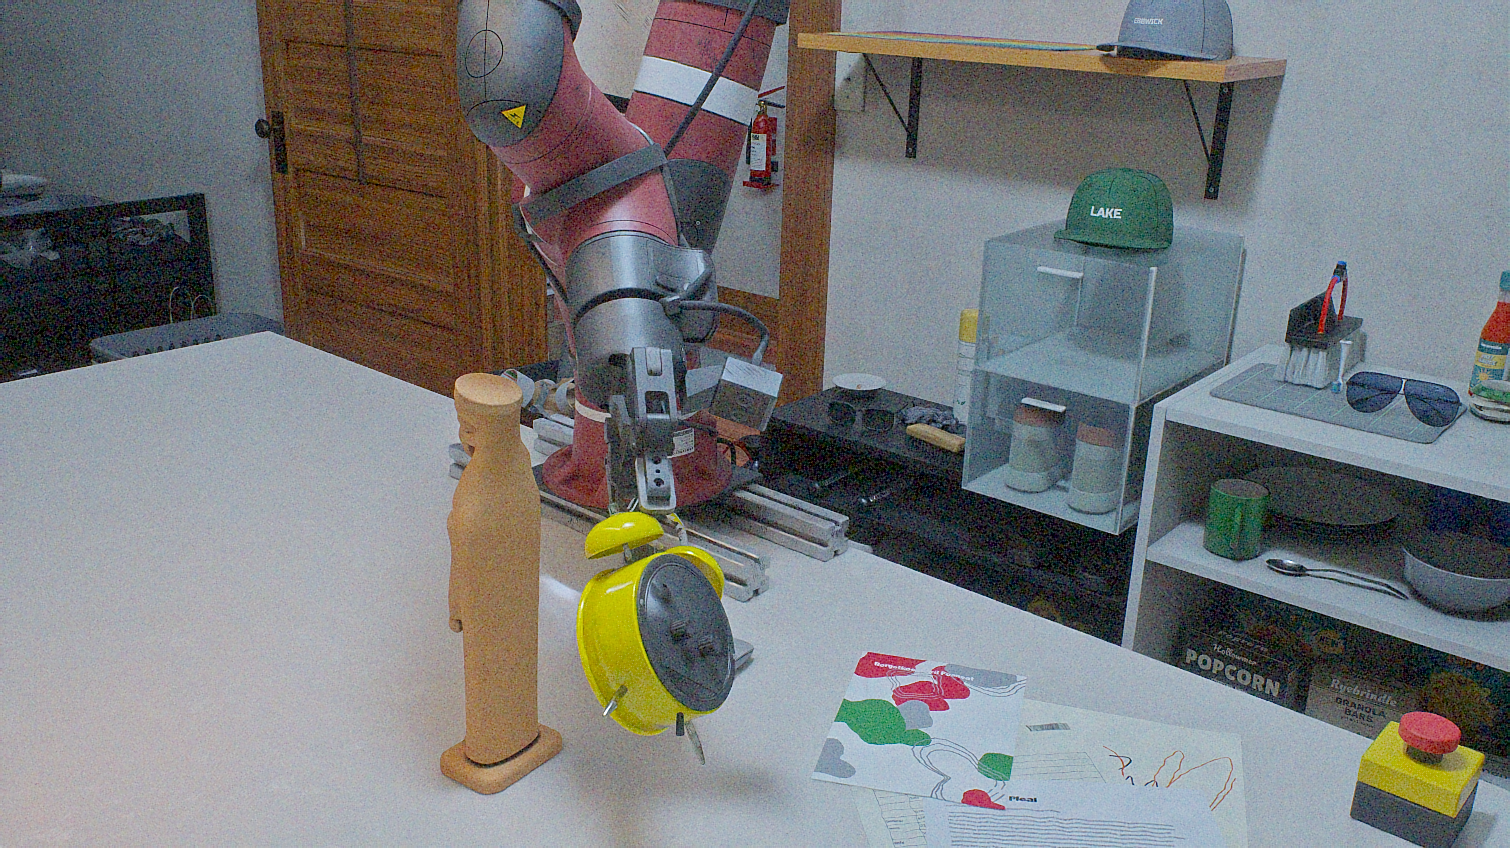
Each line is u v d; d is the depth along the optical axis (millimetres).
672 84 1118
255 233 4196
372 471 1592
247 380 1908
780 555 1404
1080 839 957
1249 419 1815
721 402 920
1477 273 1997
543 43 883
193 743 1041
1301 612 2131
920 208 2599
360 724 1074
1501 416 1822
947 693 1144
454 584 951
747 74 1132
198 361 1986
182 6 4157
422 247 3522
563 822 961
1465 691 2012
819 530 1384
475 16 893
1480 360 1922
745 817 974
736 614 1275
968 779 1022
